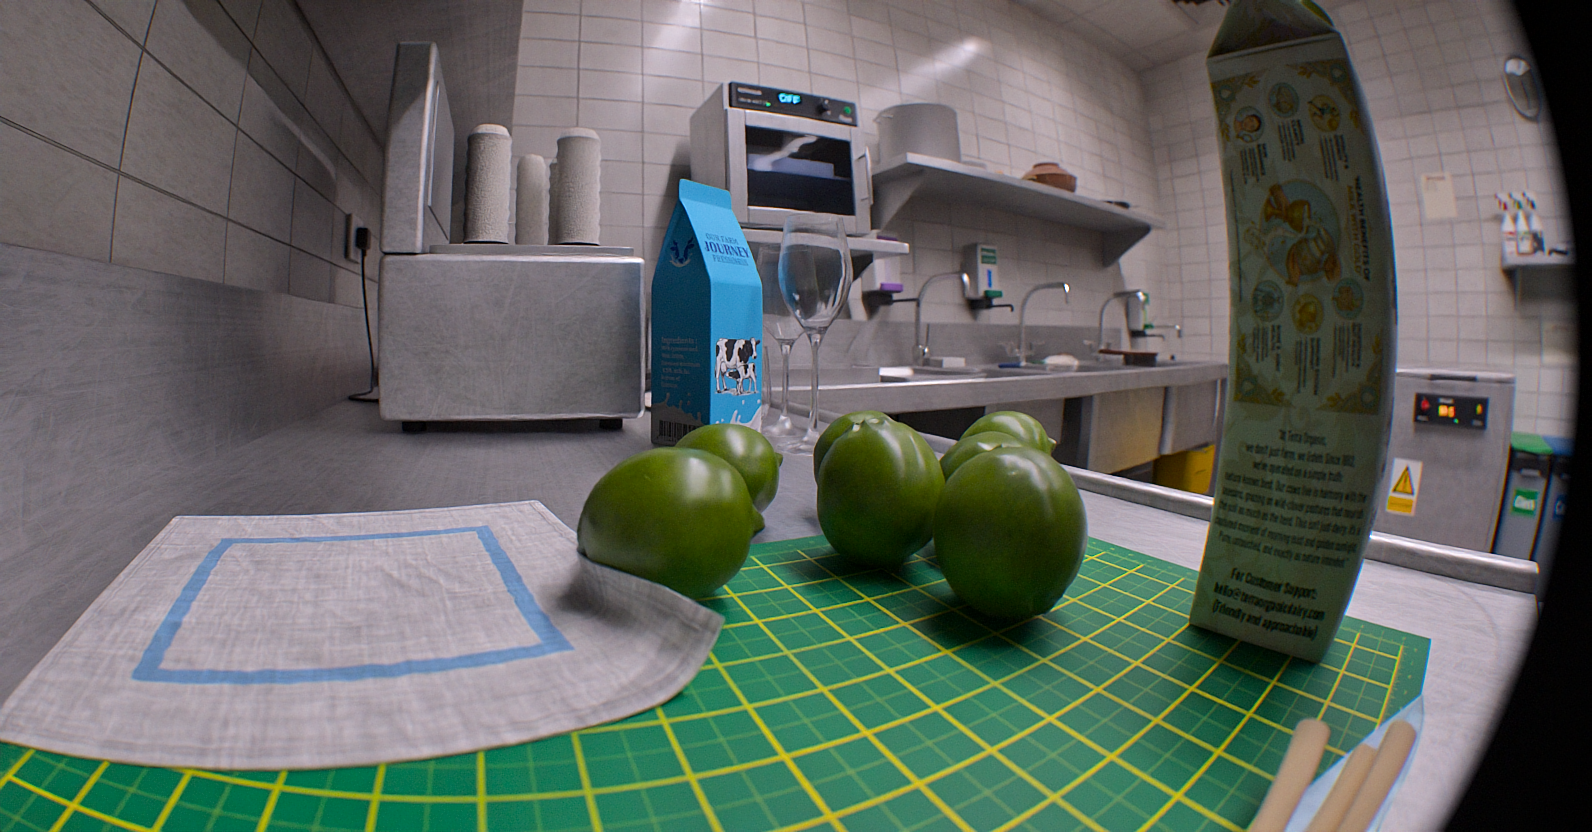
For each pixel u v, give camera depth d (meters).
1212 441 1.911
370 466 0.454
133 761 0.084
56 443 0.222
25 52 0.177
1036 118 2.082
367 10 0.636
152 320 0.338
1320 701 0.057
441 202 0.755
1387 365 0.066
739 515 0.205
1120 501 0.291
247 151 0.530
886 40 1.898
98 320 0.269
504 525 0.321
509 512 0.346
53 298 0.223
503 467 0.473
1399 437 0.691
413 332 0.606
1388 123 0.773
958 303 1.972
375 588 0.219
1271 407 0.110
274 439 0.541
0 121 0.172
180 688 0.122
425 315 0.609
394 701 0.142
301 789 0.098
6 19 0.152
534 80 1.638
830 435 0.328
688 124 1.739
